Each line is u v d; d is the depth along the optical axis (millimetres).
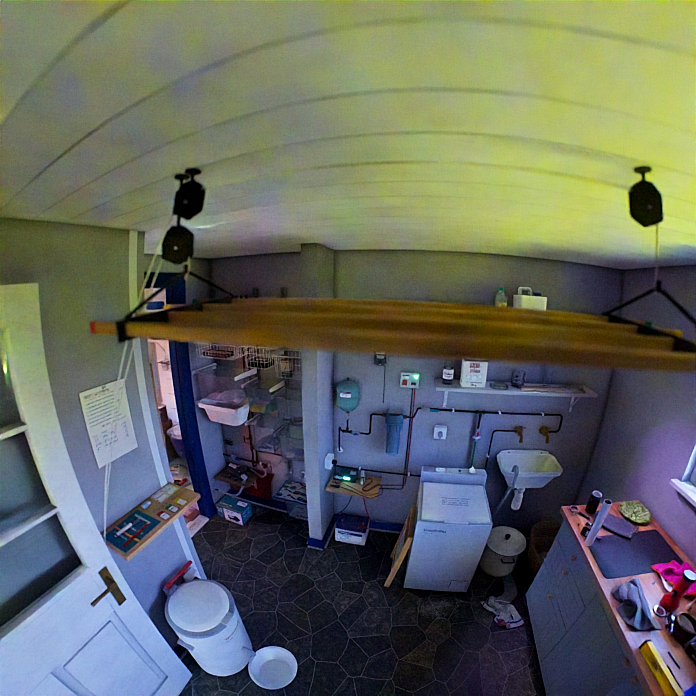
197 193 507
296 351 2157
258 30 179
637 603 527
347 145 458
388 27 180
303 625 1336
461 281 1789
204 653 843
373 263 1911
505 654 1010
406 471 2101
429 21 167
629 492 1177
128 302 976
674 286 975
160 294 2493
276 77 259
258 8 151
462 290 1798
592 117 244
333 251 1935
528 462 1833
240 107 316
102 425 859
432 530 1478
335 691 912
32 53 118
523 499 1908
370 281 1937
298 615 1409
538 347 282
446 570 1508
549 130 309
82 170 383
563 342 367
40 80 151
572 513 1139
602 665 502
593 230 775
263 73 248
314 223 1126
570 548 1033
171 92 250
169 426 2698
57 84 167
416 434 2039
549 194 567
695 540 622
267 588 1606
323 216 1010
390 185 668
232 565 1770
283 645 1180
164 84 231
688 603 461
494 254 1703
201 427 2216
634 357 249
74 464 725
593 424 1682
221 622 900
